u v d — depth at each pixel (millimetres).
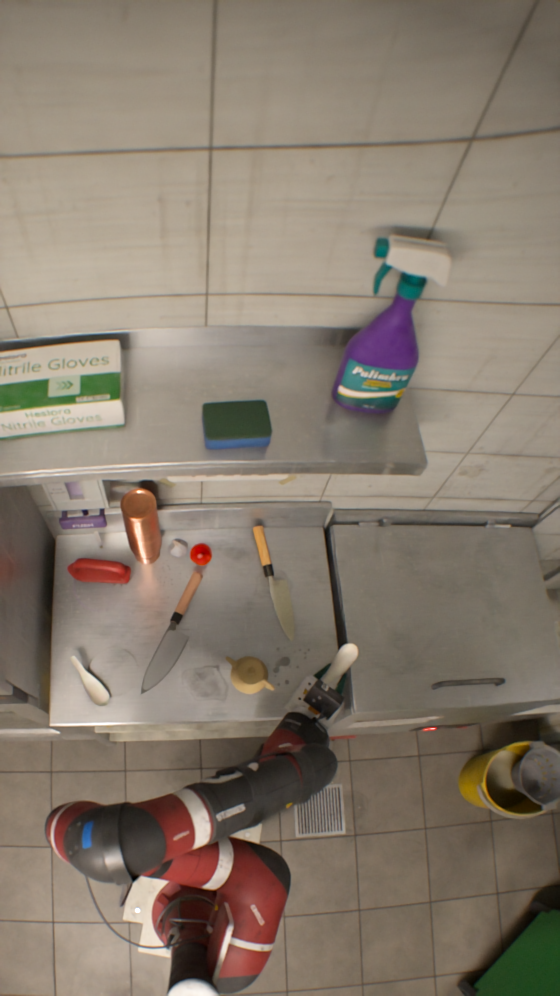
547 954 1594
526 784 1911
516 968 1646
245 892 944
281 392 783
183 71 463
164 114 492
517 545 1373
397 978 1871
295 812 2048
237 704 1282
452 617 1318
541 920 1753
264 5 432
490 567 1355
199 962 801
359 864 1994
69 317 743
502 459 1120
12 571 1087
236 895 948
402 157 534
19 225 594
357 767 2095
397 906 1946
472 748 2107
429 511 1351
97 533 1312
